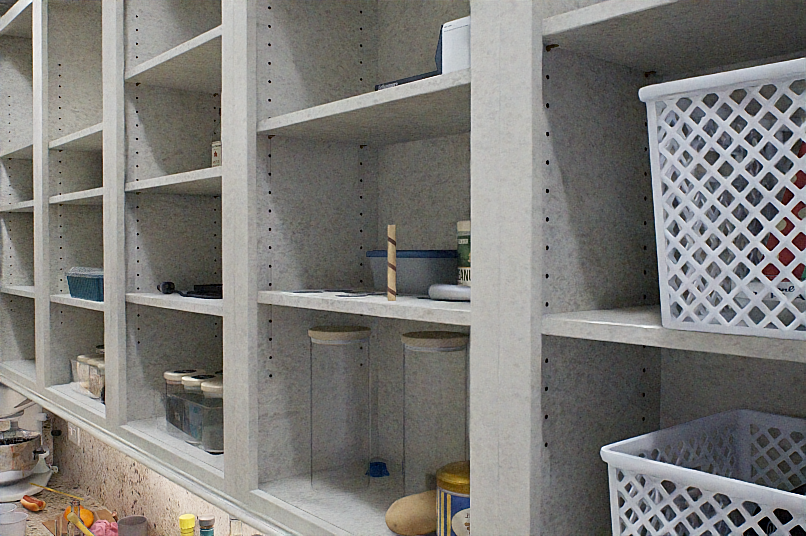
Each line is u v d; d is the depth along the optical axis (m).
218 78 1.733
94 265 2.323
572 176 0.887
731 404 0.942
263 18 1.309
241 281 1.284
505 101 0.825
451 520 0.950
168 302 1.573
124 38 1.762
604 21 0.759
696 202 0.751
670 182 0.683
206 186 1.618
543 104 0.851
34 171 2.254
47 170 2.205
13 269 2.732
